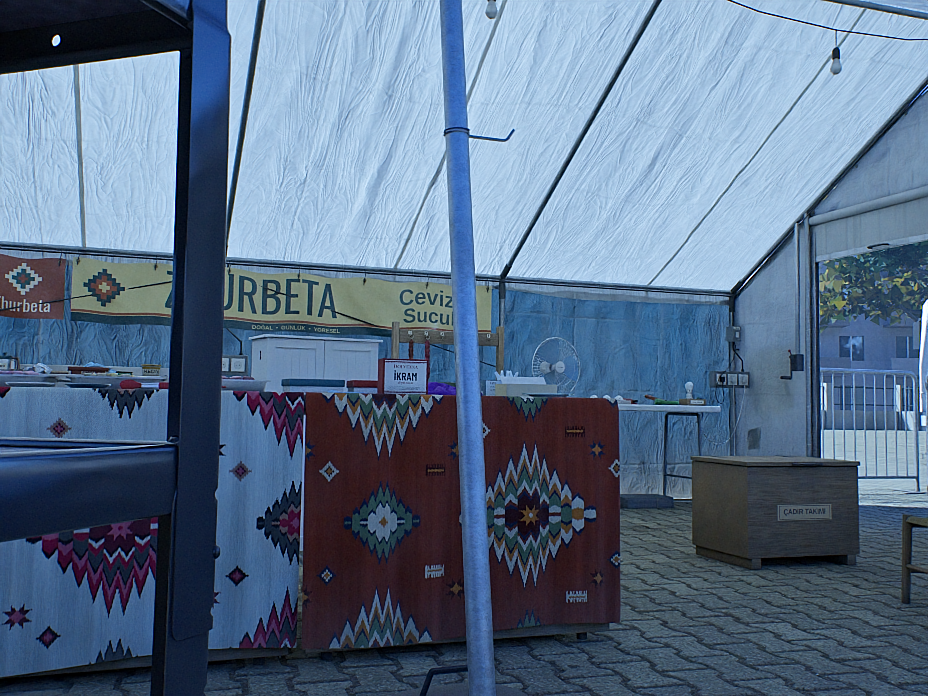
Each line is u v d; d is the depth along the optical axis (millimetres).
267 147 5368
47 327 5839
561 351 6420
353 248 6259
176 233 781
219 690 2320
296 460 2549
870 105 5879
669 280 7230
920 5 4542
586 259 6782
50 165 5216
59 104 4836
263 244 6111
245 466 2488
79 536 2355
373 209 5896
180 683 704
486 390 3324
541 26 4946
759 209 6613
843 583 3909
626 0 4888
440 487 2671
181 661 706
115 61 4694
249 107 5073
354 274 6470
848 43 5391
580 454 2833
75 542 2353
